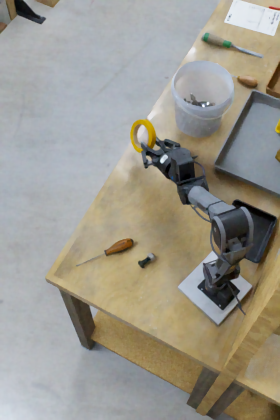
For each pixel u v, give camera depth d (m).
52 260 2.591
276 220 1.731
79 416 2.220
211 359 1.519
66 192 2.793
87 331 2.155
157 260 1.679
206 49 2.162
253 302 1.419
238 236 1.319
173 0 3.578
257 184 1.783
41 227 2.685
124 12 3.515
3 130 3.003
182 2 3.568
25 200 2.767
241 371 1.502
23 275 2.550
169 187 1.820
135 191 1.811
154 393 2.271
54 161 2.895
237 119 1.926
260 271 1.661
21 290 2.510
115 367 2.327
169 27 3.442
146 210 1.773
